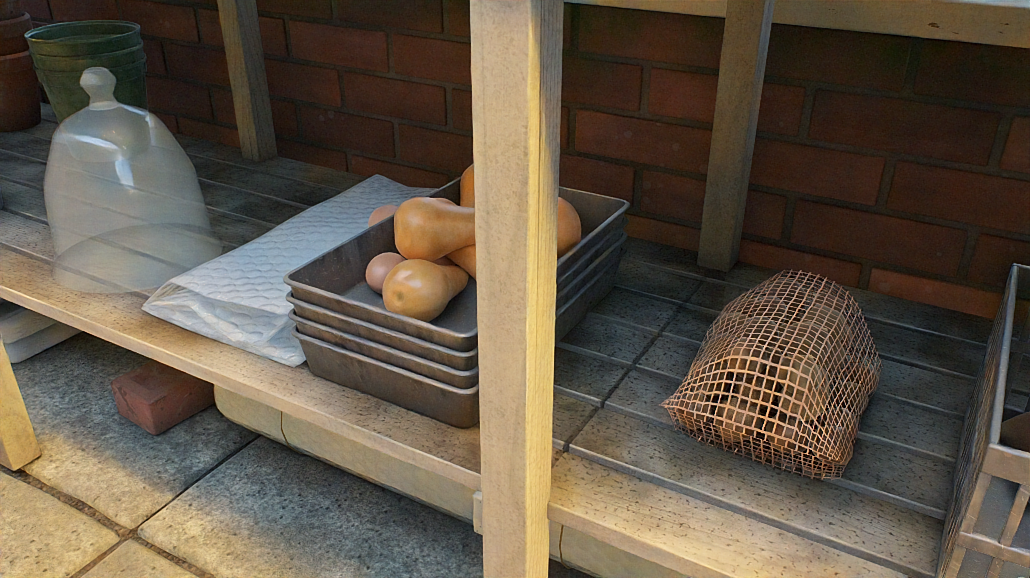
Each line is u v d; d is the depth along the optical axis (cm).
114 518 113.9
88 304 102.9
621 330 97.9
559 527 98.2
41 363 146.1
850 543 68.5
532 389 63.8
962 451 74.2
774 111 110.7
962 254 106.8
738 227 109.9
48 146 155.1
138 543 109.4
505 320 61.1
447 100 136.9
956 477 72.0
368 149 149.4
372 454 110.4
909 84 101.7
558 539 98.7
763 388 72.3
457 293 89.6
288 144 158.8
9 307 146.6
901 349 94.5
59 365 145.6
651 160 122.5
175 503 115.6
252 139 146.4
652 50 115.4
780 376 73.0
